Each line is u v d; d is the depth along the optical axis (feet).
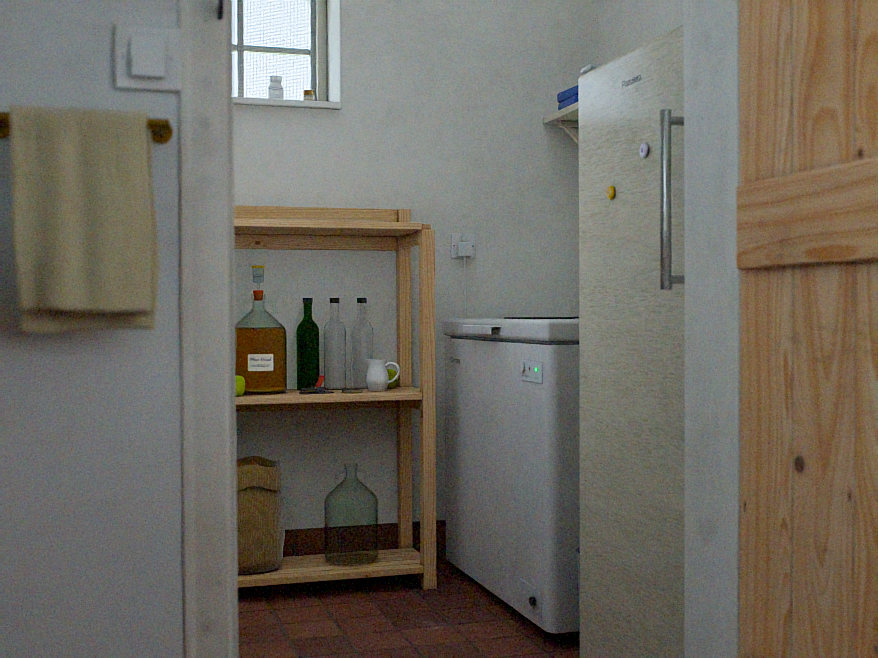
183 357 4.688
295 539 11.467
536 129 12.233
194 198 4.690
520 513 9.448
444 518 11.978
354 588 10.899
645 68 7.081
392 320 11.768
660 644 6.955
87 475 4.590
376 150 11.689
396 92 11.746
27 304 4.290
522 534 9.406
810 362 4.922
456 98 11.946
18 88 4.487
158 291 4.669
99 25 4.580
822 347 4.837
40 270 4.290
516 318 9.909
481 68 12.028
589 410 7.971
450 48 11.919
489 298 12.099
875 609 4.504
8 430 4.493
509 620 9.734
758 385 5.324
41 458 4.533
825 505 4.824
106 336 4.606
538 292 12.276
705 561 5.979
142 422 4.656
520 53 12.165
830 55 4.756
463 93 11.969
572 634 9.116
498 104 12.093
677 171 6.697
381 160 11.707
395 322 11.779
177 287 4.693
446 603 10.317
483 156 12.050
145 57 4.592
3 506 4.490
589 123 7.922
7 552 4.498
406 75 11.776
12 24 4.476
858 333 4.600
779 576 5.163
